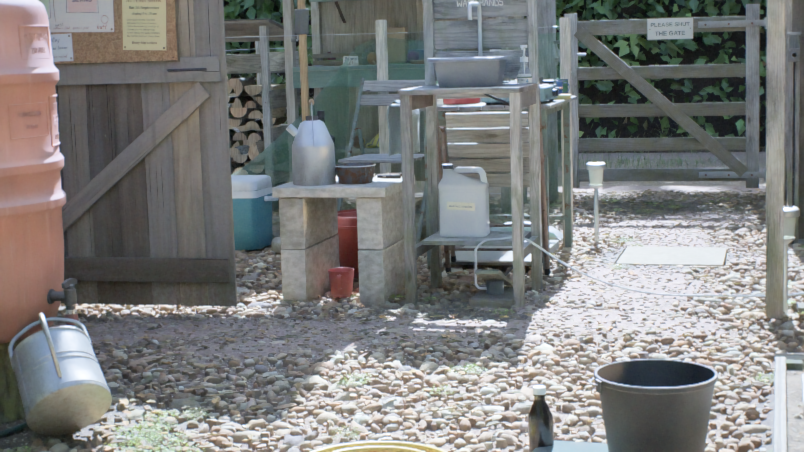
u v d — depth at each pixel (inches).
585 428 139.40
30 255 144.48
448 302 206.31
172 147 202.39
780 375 140.30
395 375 165.11
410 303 206.28
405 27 323.76
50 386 136.30
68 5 201.41
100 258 206.37
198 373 169.78
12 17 141.17
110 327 195.77
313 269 213.62
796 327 182.93
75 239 207.79
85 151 205.44
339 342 182.20
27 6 143.52
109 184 204.41
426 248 213.87
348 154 258.35
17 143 142.18
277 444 137.78
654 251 246.48
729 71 313.95
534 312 197.81
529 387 156.91
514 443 136.38
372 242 206.79
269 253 260.54
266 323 196.44
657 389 116.12
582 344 175.77
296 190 208.27
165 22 198.36
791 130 249.84
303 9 257.72
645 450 118.10
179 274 203.81
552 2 321.11
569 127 252.35
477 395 153.25
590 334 181.70
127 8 199.39
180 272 203.73
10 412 147.50
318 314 203.36
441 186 211.65
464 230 211.53
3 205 141.18
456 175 212.06
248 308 208.58
